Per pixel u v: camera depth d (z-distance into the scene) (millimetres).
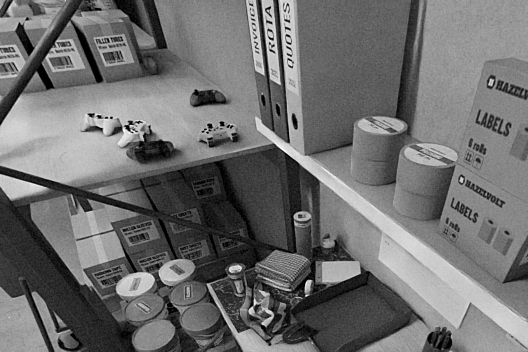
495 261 515
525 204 440
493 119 437
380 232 1206
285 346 1113
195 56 2168
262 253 2690
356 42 709
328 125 795
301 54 667
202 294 2094
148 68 1836
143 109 1521
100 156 1208
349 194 724
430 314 1147
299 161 861
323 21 651
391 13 710
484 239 518
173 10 2175
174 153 1226
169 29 2417
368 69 761
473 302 541
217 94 1547
